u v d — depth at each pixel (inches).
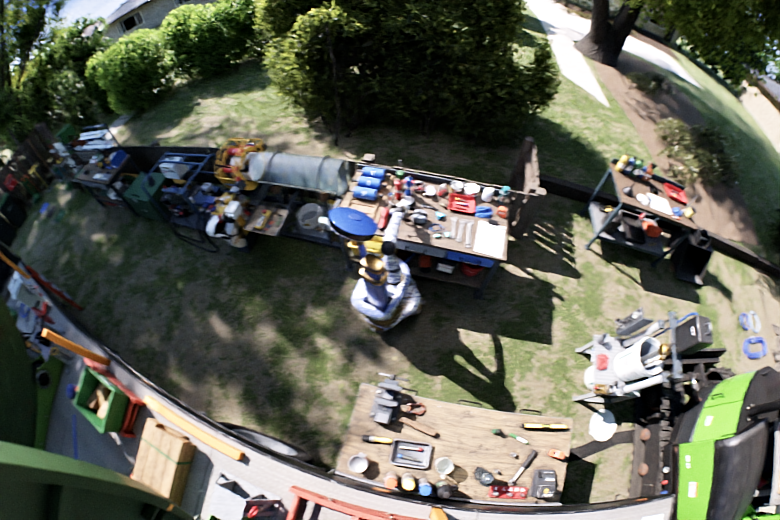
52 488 7.94
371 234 63.23
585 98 197.99
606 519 38.57
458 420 60.94
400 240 90.34
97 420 41.35
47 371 45.95
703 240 103.40
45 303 48.83
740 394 40.54
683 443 51.06
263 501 41.62
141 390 54.58
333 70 123.97
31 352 45.19
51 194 158.88
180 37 179.11
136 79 178.77
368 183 96.61
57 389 48.96
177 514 22.83
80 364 55.17
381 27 122.96
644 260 117.71
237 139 98.42
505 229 90.98
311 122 169.56
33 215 146.31
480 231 90.48
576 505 47.32
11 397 29.13
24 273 67.04
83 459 39.90
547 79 127.34
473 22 108.59
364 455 54.54
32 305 53.79
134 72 171.84
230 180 106.13
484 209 93.10
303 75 133.09
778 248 115.35
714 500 28.34
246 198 101.59
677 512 39.53
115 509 14.96
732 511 21.21
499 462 55.12
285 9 123.81
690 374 77.05
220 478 45.95
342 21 106.92
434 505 45.20
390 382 62.47
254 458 49.65
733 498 23.25
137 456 41.06
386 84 131.51
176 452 43.48
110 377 52.49
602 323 102.87
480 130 133.79
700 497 33.85
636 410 81.18
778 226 111.64
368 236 62.85
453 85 123.29
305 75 137.03
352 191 96.22
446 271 105.42
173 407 53.57
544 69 123.41
